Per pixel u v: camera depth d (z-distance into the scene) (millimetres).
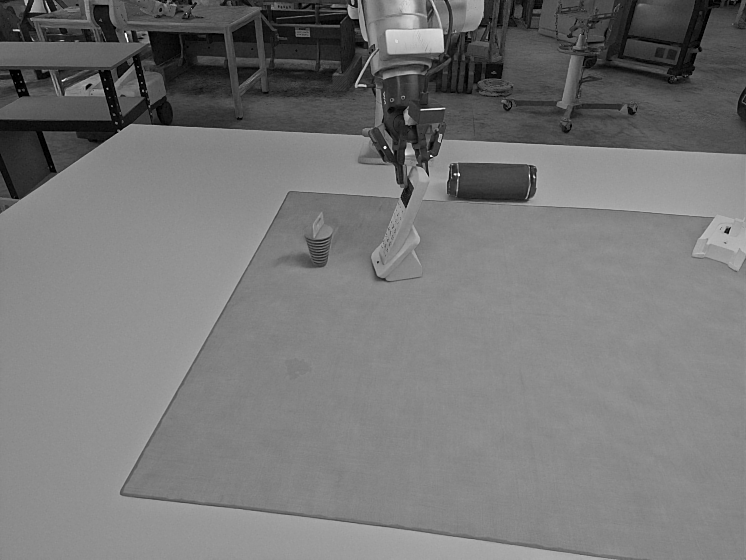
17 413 701
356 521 581
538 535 569
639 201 1206
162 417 696
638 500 603
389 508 593
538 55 6261
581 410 709
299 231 1087
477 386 743
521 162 1382
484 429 683
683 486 618
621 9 5466
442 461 643
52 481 620
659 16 5175
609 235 1081
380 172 1327
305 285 935
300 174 1315
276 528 575
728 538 567
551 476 627
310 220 1125
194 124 4287
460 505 597
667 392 736
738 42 6898
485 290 926
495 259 1006
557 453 654
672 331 840
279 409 708
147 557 549
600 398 726
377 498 603
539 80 5390
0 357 786
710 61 6069
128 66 3989
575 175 1318
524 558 550
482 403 718
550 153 1432
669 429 684
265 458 646
